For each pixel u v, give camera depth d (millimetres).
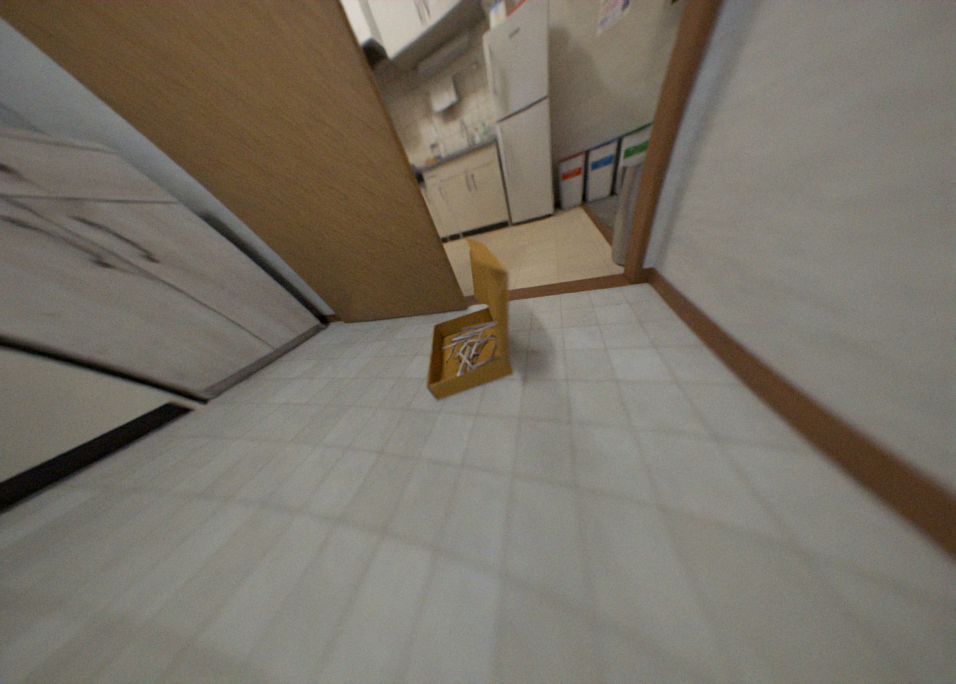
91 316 750
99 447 777
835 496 295
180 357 847
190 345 863
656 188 588
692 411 390
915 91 263
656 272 692
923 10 271
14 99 882
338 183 719
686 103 499
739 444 343
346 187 721
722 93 463
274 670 308
